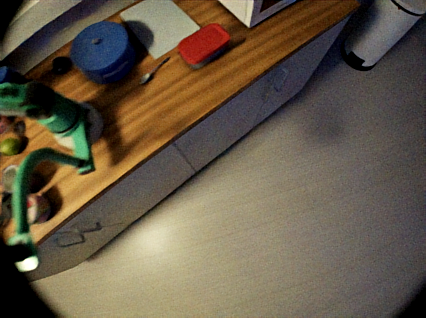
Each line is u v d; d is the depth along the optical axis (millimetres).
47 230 563
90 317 1212
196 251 1376
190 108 690
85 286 1272
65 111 514
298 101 1717
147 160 665
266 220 1448
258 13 734
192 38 692
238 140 1604
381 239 1426
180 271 1335
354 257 1389
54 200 590
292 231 1432
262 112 1314
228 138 1247
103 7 752
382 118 1704
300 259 1380
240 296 1303
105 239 1164
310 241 1415
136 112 679
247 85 738
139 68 727
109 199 730
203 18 800
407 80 1831
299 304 1295
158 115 679
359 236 1431
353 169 1570
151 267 1334
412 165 1595
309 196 1503
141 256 1351
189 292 1300
